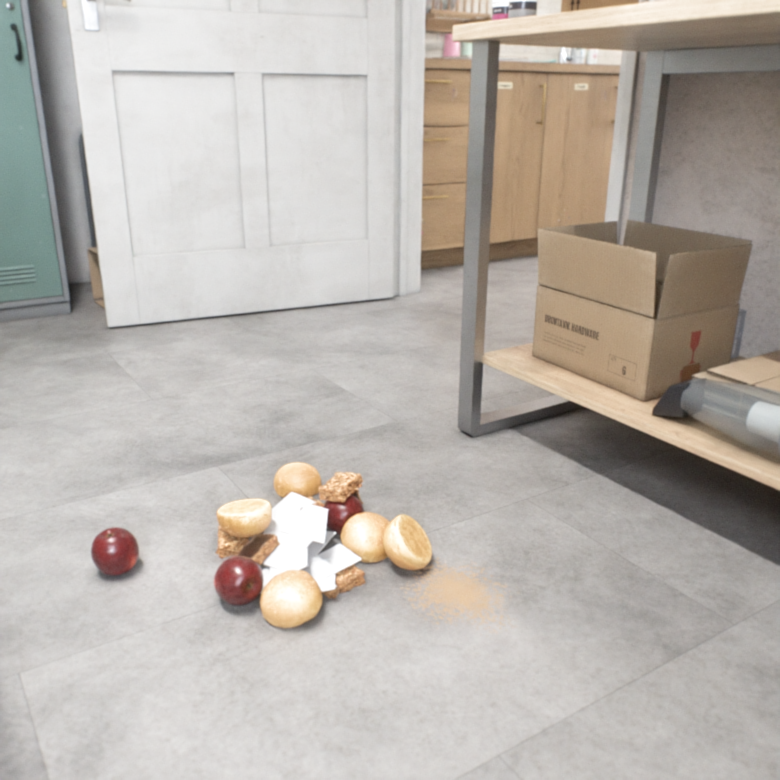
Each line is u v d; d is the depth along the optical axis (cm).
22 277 270.3
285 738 96.0
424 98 324.3
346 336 258.1
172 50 244.5
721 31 128.3
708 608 121.1
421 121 294.7
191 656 110.0
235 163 265.2
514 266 367.4
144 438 180.1
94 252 285.5
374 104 277.5
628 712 100.4
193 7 244.3
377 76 274.6
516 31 139.4
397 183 296.4
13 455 171.2
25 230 266.6
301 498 141.8
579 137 377.5
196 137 257.2
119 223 254.5
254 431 184.3
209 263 271.2
